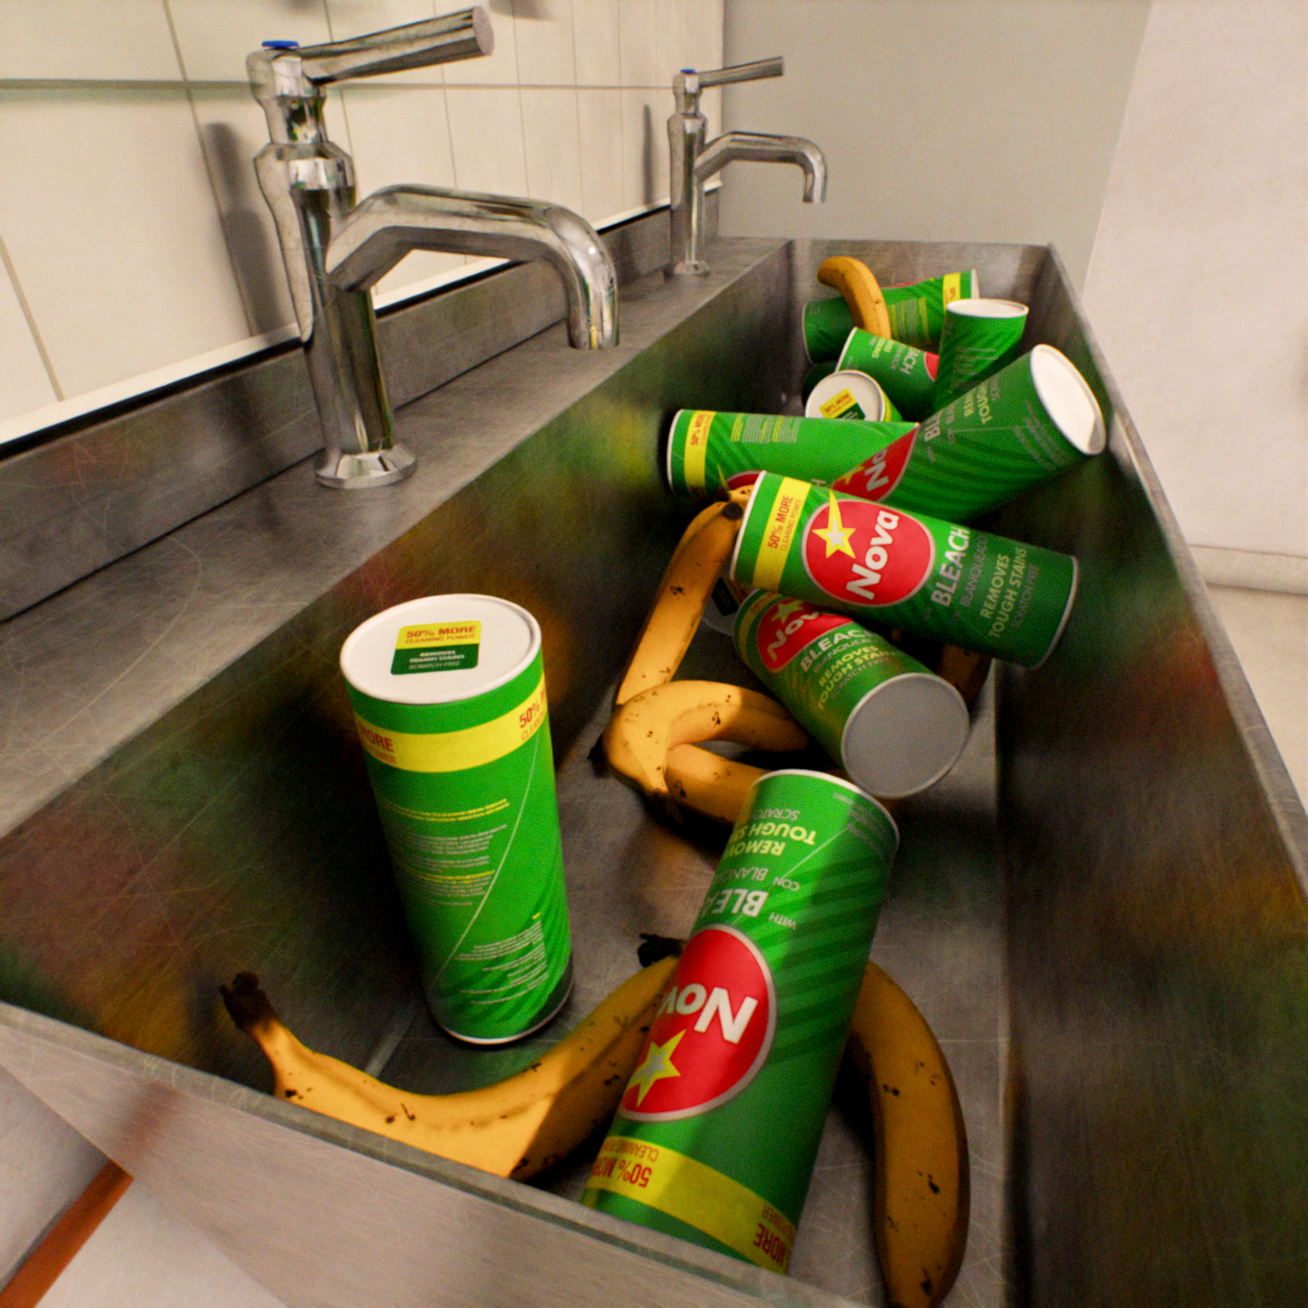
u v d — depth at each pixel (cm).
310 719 30.9
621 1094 32.1
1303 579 198.2
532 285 62.5
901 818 47.1
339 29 41.0
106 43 30.3
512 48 56.0
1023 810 44.1
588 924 41.4
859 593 47.4
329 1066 28.1
